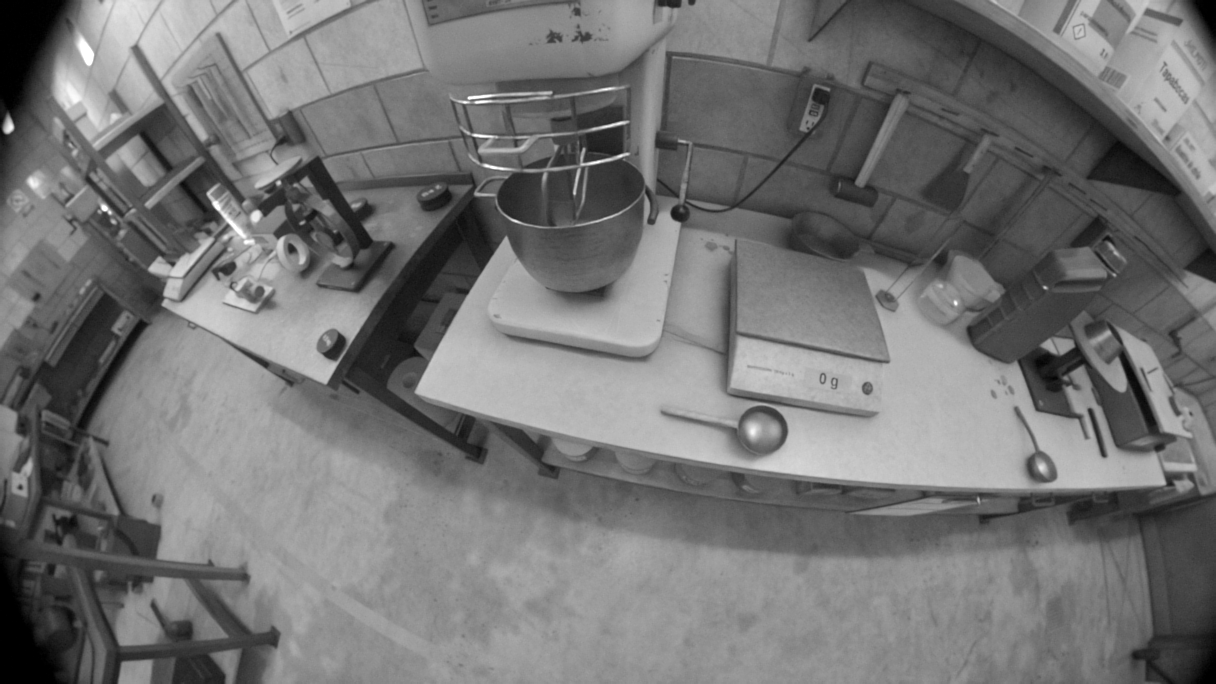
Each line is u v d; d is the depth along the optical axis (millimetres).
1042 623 644
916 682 681
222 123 597
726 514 1138
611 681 811
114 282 1307
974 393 476
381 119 672
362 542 1010
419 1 144
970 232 594
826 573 989
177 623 428
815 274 533
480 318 562
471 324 555
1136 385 342
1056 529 882
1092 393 454
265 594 793
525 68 197
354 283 613
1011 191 459
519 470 1225
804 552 1041
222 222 929
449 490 1165
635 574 1025
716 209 746
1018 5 183
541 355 521
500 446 1276
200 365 1426
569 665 839
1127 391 348
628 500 1173
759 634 888
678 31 453
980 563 898
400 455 1229
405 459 1221
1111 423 385
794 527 1097
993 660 634
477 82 216
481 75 204
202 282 696
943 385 488
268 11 341
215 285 677
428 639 842
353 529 1033
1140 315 442
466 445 1129
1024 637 641
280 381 1394
